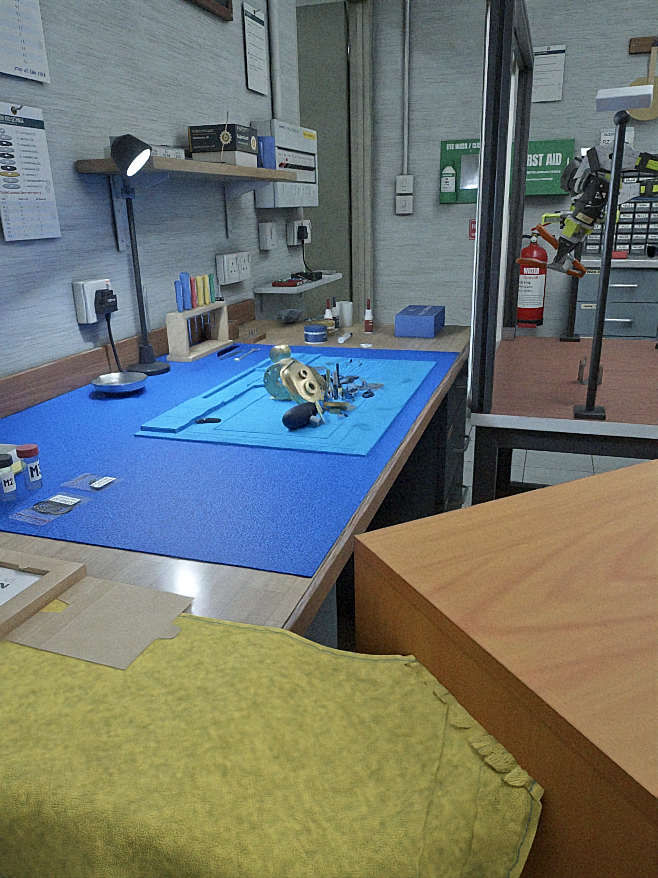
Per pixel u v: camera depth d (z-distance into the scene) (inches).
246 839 16.10
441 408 65.58
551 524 24.26
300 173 91.83
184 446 40.74
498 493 91.67
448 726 18.59
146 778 16.86
